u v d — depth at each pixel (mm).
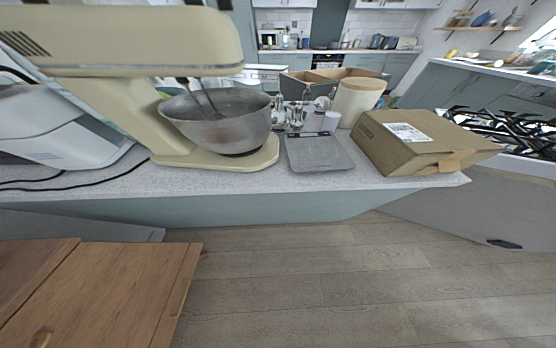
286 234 1015
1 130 226
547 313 736
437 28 1999
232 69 187
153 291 490
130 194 309
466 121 596
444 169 276
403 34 2555
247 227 1051
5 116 220
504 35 1541
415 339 673
